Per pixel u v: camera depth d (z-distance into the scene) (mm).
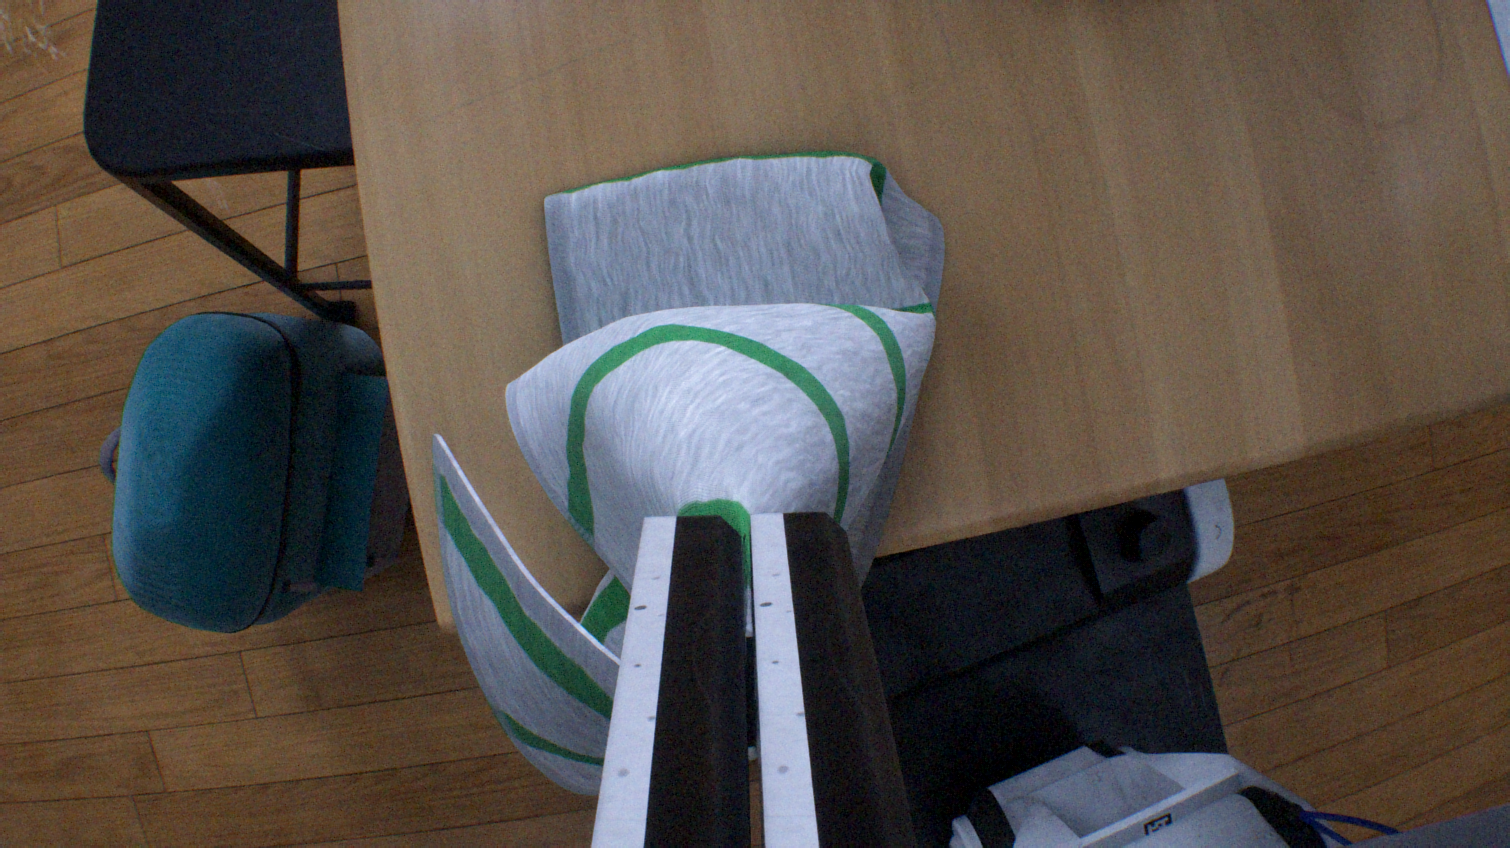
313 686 1164
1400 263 277
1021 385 271
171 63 518
